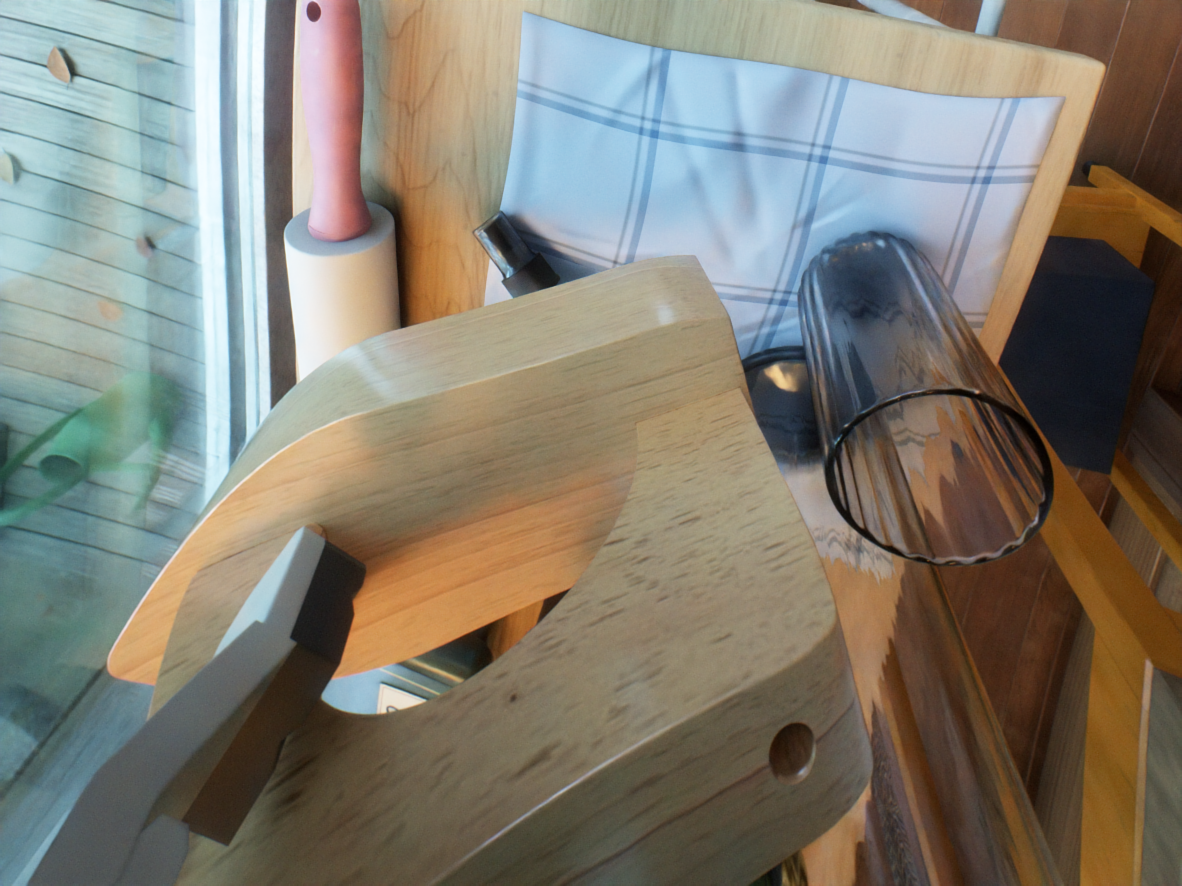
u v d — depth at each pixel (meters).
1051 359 0.691
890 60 0.234
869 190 0.243
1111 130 0.867
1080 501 0.337
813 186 0.246
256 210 0.349
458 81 0.266
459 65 0.264
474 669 0.262
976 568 1.032
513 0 0.255
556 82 0.257
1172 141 0.853
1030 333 0.691
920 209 0.240
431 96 0.269
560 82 0.257
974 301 0.242
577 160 0.261
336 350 0.244
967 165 0.234
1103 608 0.297
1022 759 1.077
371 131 0.278
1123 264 0.692
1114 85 0.856
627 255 0.266
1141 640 0.281
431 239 0.282
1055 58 0.222
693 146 0.252
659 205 0.259
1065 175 0.228
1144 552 0.915
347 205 0.249
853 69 0.237
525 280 0.249
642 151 0.256
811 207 0.248
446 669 0.260
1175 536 0.679
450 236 0.280
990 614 1.043
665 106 0.251
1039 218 0.233
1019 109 0.227
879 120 0.237
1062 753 1.035
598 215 0.264
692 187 0.255
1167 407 0.887
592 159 0.260
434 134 0.272
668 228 0.260
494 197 0.272
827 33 0.236
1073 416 0.699
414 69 0.268
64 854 0.057
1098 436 0.698
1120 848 0.302
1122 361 0.677
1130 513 0.941
